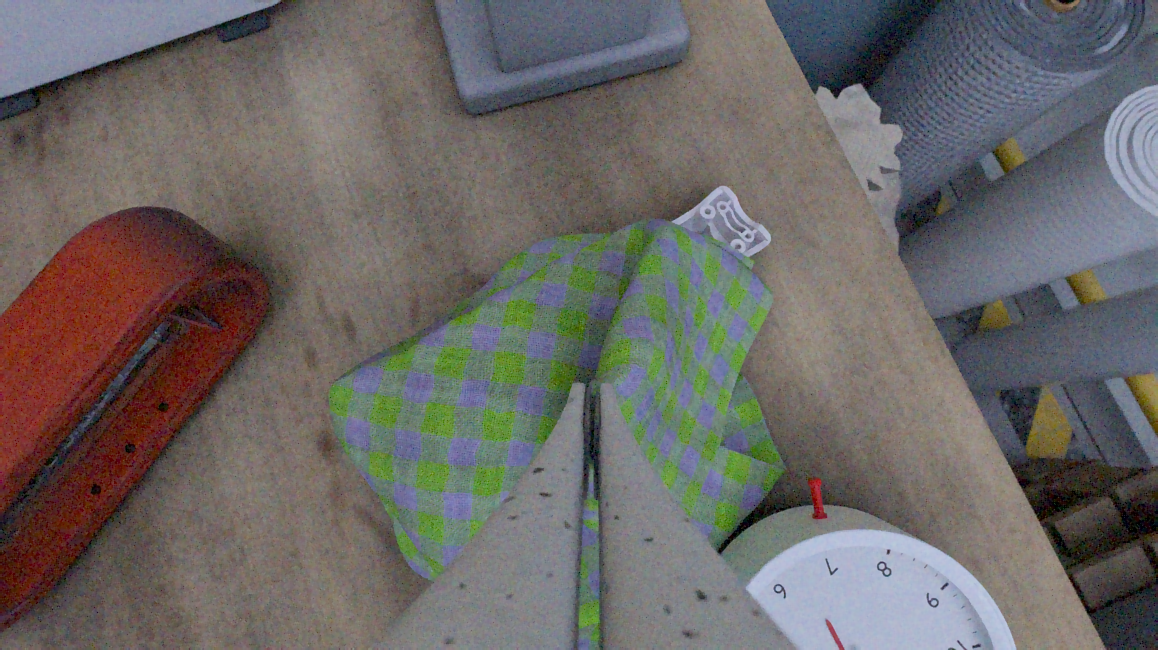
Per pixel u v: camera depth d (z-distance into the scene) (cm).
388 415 19.7
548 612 6.2
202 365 24.4
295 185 27.2
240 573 24.0
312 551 24.1
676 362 19.1
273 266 26.5
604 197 27.0
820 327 25.8
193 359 24.4
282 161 27.5
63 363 19.2
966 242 89.3
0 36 24.2
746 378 25.4
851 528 19.1
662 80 28.2
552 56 25.6
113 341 19.3
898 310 25.9
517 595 6.4
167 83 28.3
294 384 25.5
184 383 24.2
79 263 19.8
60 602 23.8
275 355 25.7
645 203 27.0
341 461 24.8
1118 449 107.3
